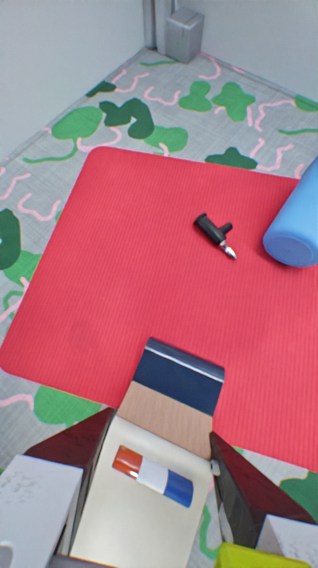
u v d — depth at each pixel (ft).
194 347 0.583
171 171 0.765
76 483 0.197
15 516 0.165
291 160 0.775
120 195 0.743
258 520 0.226
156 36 0.962
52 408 0.564
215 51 0.941
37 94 0.785
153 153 0.811
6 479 0.189
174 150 0.811
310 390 0.540
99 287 0.645
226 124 0.840
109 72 0.948
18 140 0.829
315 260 0.532
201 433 0.396
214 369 0.459
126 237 0.693
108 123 0.868
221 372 0.457
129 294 0.635
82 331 0.608
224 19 0.843
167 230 0.694
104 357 0.584
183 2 0.884
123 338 0.598
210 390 0.443
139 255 0.672
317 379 0.547
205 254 0.663
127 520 0.326
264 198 0.715
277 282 0.627
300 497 0.489
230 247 0.667
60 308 0.631
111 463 0.346
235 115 0.852
